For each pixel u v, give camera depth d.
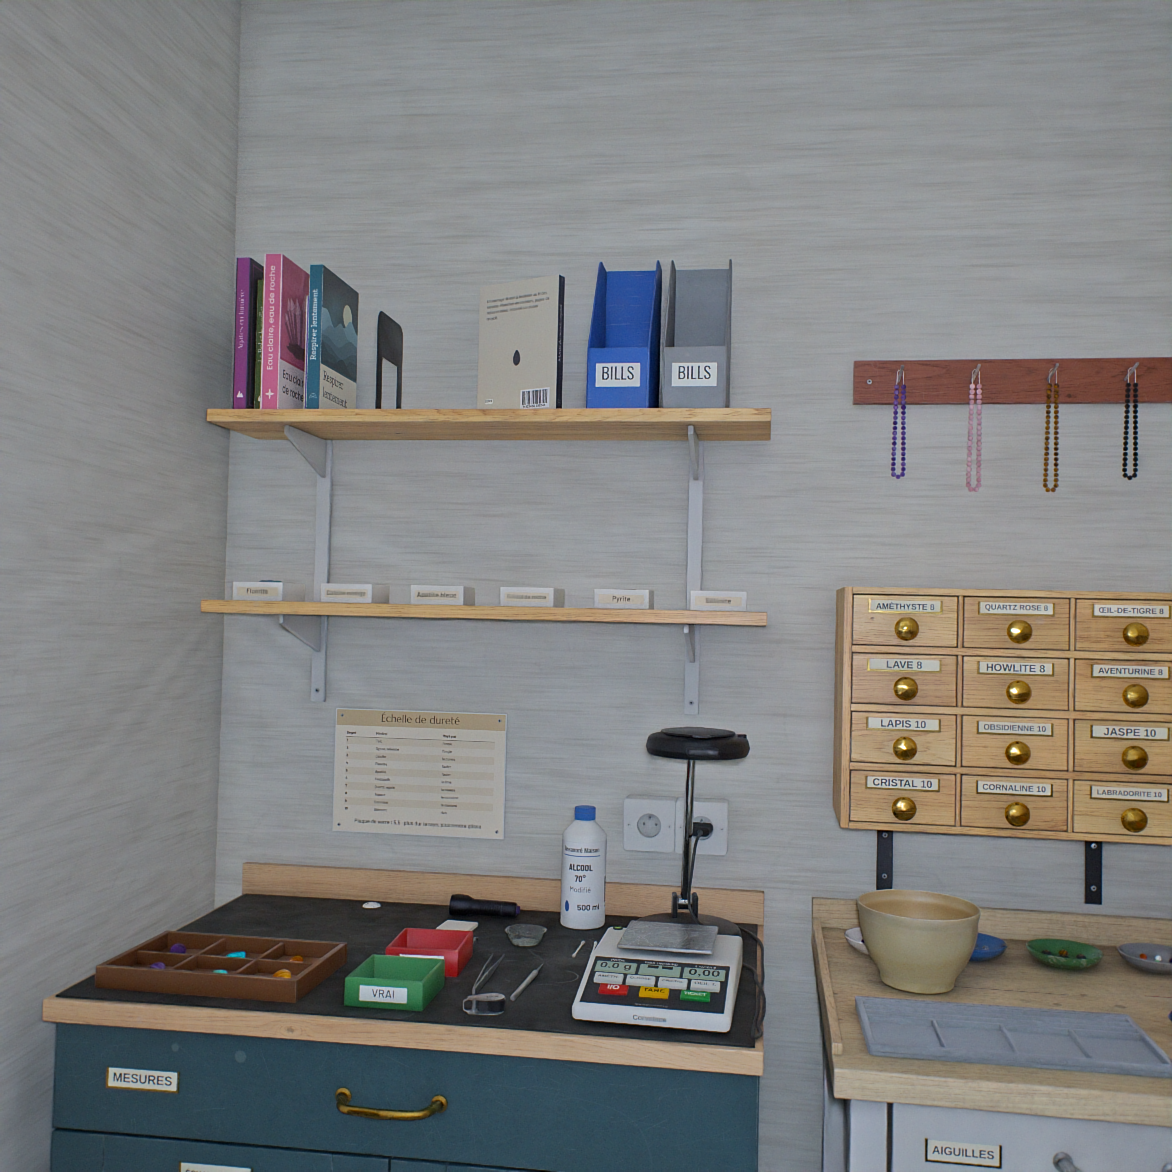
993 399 1.831
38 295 1.498
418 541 1.977
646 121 1.941
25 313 1.472
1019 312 1.846
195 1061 1.438
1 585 1.436
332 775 1.987
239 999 1.448
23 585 1.478
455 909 1.850
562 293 1.813
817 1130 1.856
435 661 1.967
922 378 1.847
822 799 1.869
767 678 1.887
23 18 1.462
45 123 1.508
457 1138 1.388
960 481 1.852
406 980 1.425
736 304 1.911
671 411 1.716
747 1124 1.340
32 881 1.509
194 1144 1.435
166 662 1.832
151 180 1.763
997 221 1.855
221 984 1.454
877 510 1.869
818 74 1.902
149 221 1.759
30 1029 1.514
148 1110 1.445
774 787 1.880
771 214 1.907
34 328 1.491
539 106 1.967
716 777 1.894
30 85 1.477
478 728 1.948
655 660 1.913
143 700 1.767
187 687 1.900
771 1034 1.870
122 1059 1.451
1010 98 1.858
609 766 1.919
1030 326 1.843
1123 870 1.801
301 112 2.028
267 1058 1.425
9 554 1.450
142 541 1.755
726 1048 1.327
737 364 1.908
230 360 2.029
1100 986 1.584
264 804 2.003
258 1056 1.426
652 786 1.908
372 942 1.705
